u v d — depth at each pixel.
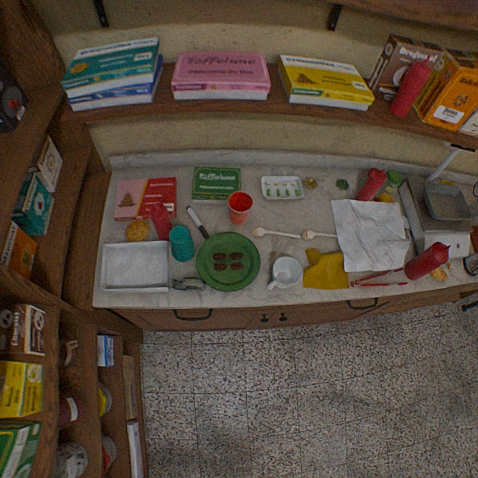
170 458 1.313
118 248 0.898
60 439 0.727
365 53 0.653
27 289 0.516
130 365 1.379
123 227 0.943
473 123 0.649
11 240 0.582
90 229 0.928
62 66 0.582
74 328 0.909
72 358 0.814
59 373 0.828
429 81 0.604
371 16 0.542
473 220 1.128
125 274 0.875
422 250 0.965
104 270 0.847
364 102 0.620
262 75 0.583
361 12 0.535
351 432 1.457
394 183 1.034
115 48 0.532
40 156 0.680
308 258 0.954
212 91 0.587
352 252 0.973
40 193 0.694
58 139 0.822
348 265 0.951
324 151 1.075
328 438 1.439
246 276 0.902
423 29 0.562
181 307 0.859
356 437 1.442
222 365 1.596
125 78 0.519
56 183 0.804
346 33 0.597
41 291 0.579
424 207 0.978
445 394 1.571
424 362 1.672
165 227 0.845
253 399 1.526
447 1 0.390
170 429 1.397
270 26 0.589
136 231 0.922
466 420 1.496
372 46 0.626
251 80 0.570
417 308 1.842
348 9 0.530
